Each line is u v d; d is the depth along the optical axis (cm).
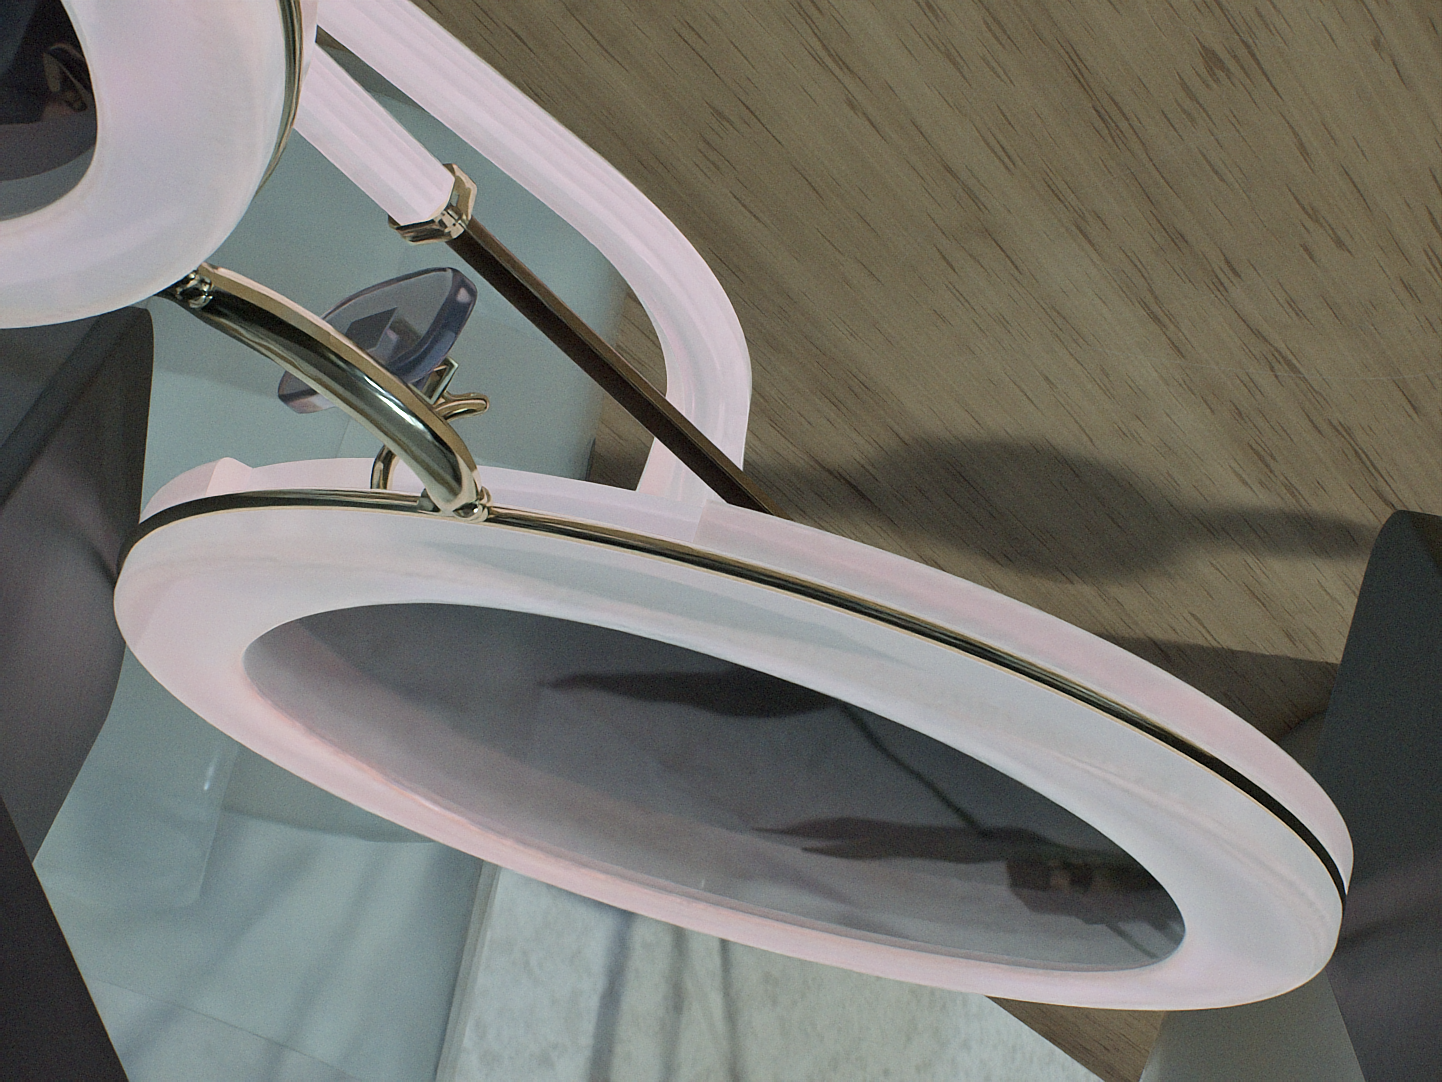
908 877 13.6
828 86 29.8
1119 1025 64.5
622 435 39.9
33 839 12.5
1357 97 27.4
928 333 34.5
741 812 13.3
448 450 10.4
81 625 12.9
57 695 12.5
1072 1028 65.9
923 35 28.4
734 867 14.5
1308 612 39.5
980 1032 65.1
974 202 31.2
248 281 9.8
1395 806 12.9
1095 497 37.8
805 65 29.5
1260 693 42.9
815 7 28.4
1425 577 13.0
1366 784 13.4
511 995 50.7
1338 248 30.2
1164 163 29.5
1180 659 42.4
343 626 12.5
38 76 8.3
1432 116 27.4
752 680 11.4
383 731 14.0
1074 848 12.5
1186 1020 41.2
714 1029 56.1
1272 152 28.7
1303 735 42.4
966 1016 64.5
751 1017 57.2
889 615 10.8
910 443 37.7
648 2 29.1
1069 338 33.7
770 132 31.0
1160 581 39.8
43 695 12.2
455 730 13.5
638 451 40.3
